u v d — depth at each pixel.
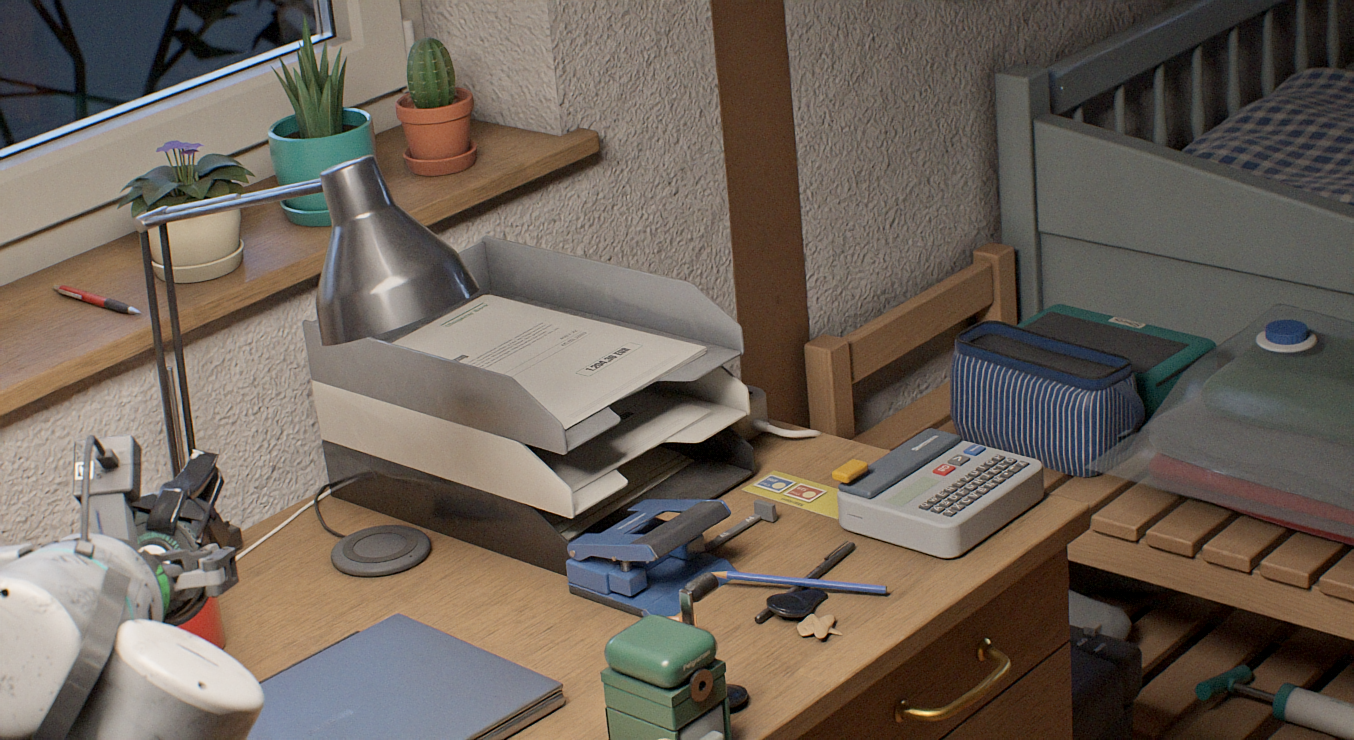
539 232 2.843
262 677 2.250
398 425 2.462
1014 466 2.409
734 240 3.102
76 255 2.617
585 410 2.380
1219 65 3.918
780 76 3.106
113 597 1.551
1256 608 2.901
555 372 2.468
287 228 2.630
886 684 2.247
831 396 3.222
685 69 2.973
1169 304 3.384
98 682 1.514
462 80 2.914
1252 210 3.232
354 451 2.526
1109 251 3.419
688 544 2.342
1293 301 3.251
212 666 1.533
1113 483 3.075
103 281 2.536
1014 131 3.434
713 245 3.076
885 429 3.277
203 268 2.498
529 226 2.829
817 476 2.522
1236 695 3.134
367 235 2.077
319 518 2.519
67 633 1.479
